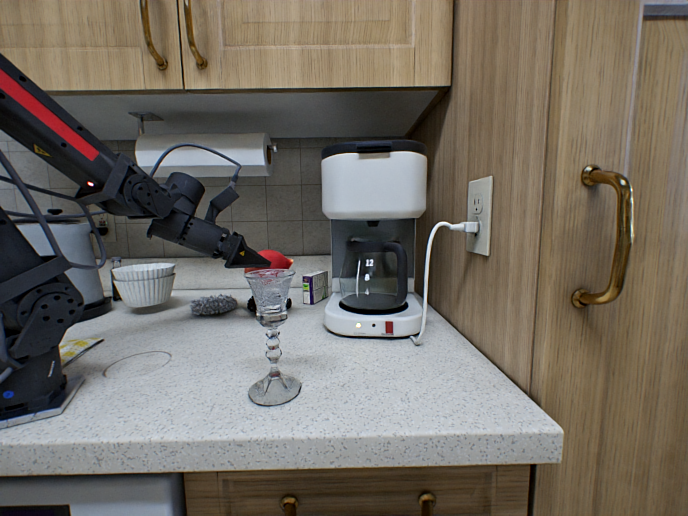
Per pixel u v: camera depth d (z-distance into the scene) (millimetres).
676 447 330
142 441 278
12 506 310
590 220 297
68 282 342
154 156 626
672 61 283
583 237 299
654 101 289
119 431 288
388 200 466
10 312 296
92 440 278
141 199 412
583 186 293
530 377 338
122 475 317
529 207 332
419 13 525
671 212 298
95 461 279
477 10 446
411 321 494
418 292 806
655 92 288
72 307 337
